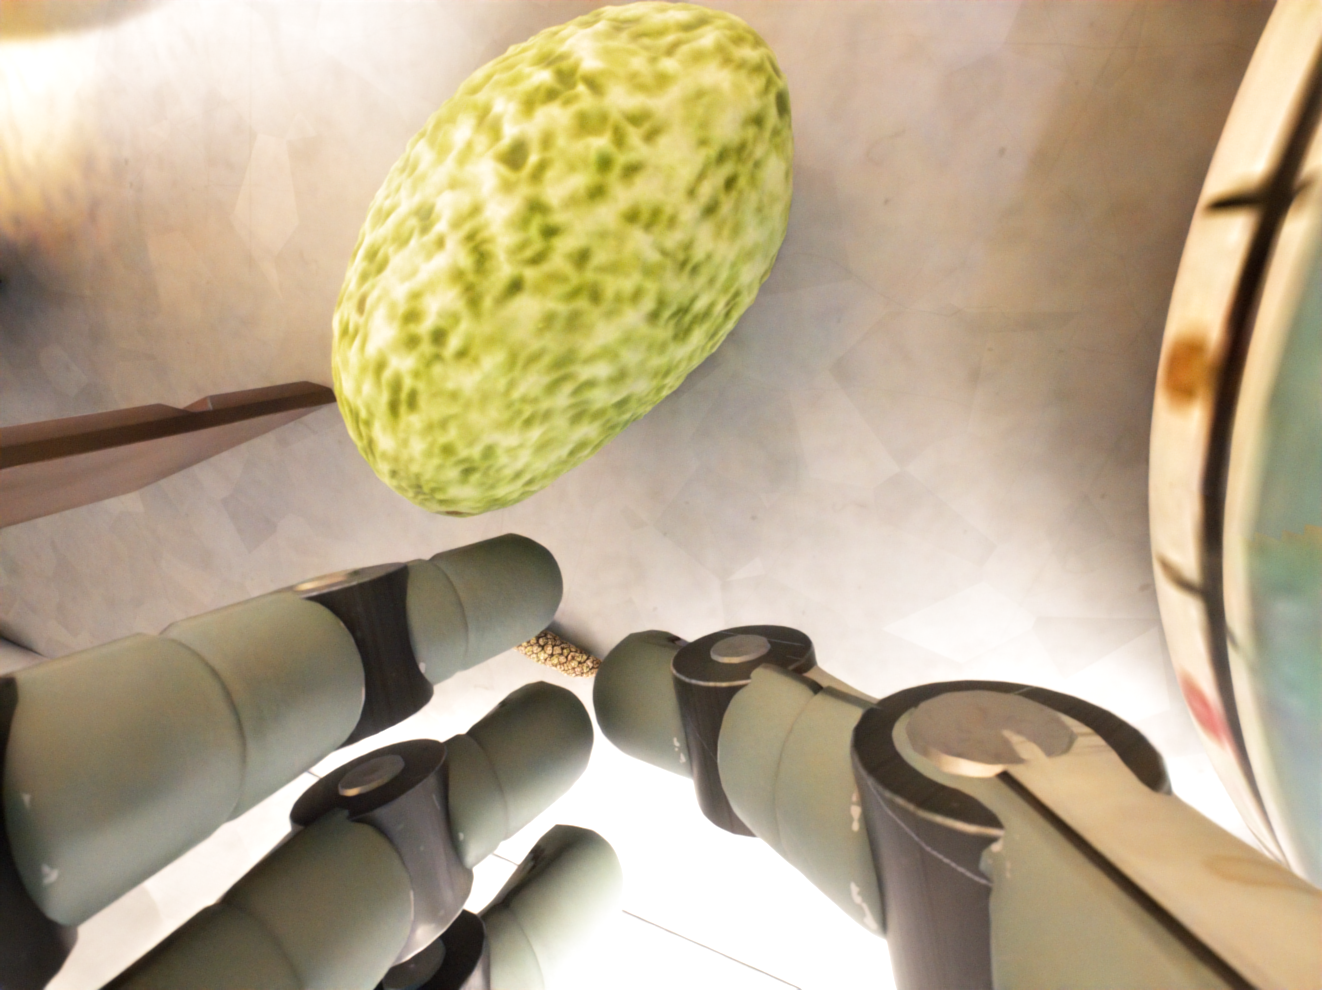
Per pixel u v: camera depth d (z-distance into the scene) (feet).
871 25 0.214
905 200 0.228
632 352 0.165
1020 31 0.203
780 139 0.171
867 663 0.297
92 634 0.494
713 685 0.177
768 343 0.260
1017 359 0.235
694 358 0.191
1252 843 0.271
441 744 0.182
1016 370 0.236
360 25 0.266
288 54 0.281
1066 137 0.208
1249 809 0.180
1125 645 0.259
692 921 0.397
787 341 0.258
